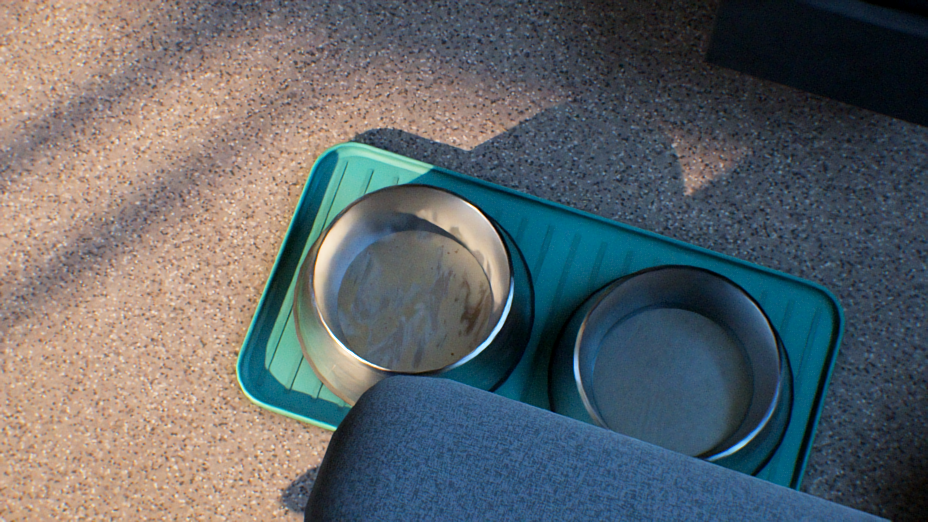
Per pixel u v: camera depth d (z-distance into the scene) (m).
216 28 1.399
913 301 1.319
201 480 1.282
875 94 1.211
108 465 1.286
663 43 1.389
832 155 1.357
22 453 1.290
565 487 0.756
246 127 1.371
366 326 1.305
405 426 0.769
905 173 1.352
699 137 1.363
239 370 1.296
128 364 1.311
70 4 1.407
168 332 1.318
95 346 1.316
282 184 1.355
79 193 1.355
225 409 1.299
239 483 1.281
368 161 1.357
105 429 1.295
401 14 1.400
